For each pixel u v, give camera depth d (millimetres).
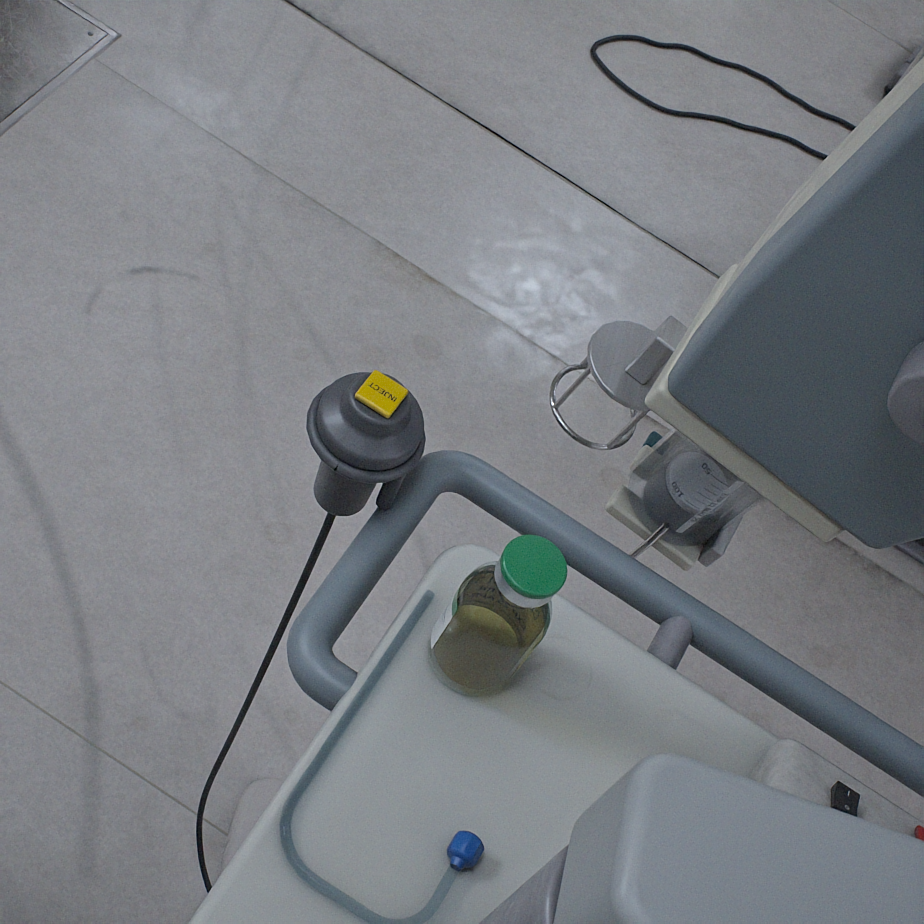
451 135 2395
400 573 1950
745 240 2463
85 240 2081
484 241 2297
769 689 876
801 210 782
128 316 2036
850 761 1999
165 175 2183
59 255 2056
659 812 488
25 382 1937
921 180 693
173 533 1886
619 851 483
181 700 1775
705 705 840
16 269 2024
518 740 796
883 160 697
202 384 2014
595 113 2519
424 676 799
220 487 1939
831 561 2166
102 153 2170
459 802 768
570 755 800
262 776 1755
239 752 1762
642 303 2324
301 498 1966
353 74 2403
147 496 1902
